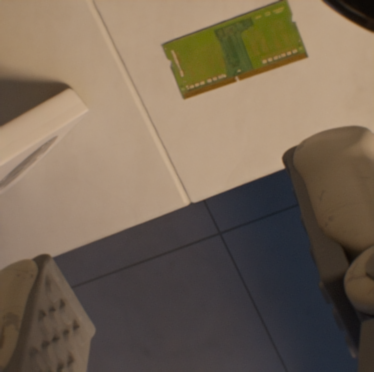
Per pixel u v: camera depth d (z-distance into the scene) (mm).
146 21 564
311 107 549
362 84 536
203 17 553
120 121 587
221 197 1434
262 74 552
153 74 572
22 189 622
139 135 586
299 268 1428
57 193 615
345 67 536
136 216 603
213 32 551
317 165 148
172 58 563
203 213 1450
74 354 159
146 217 601
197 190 585
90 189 607
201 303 1495
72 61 586
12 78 601
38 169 614
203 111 569
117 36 572
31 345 146
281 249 1428
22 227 631
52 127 545
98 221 612
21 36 591
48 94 597
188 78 564
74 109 569
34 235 629
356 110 541
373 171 143
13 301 154
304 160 150
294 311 1451
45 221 624
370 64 532
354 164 146
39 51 591
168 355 1540
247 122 563
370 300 118
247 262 1451
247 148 568
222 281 1473
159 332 1533
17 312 152
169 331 1527
